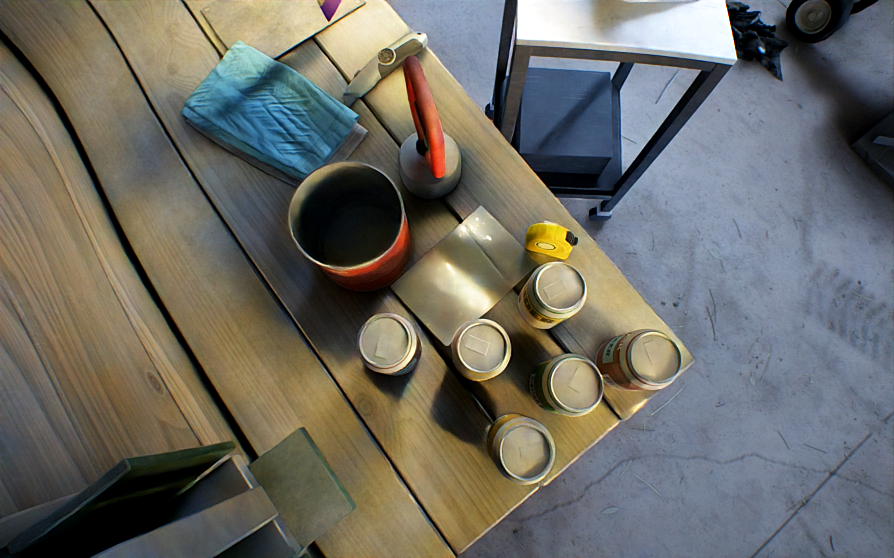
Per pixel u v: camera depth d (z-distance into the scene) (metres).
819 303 1.508
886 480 1.384
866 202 1.591
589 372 0.503
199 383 0.616
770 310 1.503
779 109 1.667
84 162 0.700
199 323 0.632
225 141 0.684
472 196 0.674
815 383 1.451
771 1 1.782
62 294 0.442
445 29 1.725
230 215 0.665
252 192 0.673
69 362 0.390
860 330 1.488
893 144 1.584
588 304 0.640
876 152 1.592
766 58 1.674
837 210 1.582
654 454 1.407
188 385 0.584
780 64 1.713
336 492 0.428
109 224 0.661
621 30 0.789
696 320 1.495
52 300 0.420
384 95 0.708
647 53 0.795
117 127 0.698
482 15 1.739
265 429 0.603
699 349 1.475
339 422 0.606
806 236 1.559
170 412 0.506
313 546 0.594
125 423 0.416
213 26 0.732
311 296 0.641
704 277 1.526
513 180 0.679
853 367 1.461
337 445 0.599
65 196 0.573
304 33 0.727
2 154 0.505
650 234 1.557
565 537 1.356
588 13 0.796
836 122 1.661
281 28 0.729
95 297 0.505
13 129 0.563
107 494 0.202
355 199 0.654
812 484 1.381
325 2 0.649
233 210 0.667
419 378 0.617
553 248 0.624
